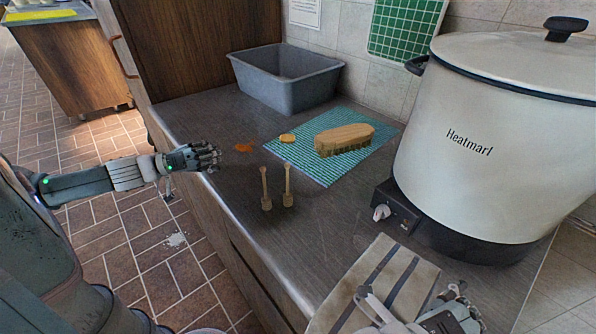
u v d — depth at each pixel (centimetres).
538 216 32.2
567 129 24.7
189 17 80.4
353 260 42.0
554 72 24.7
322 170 59.4
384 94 79.3
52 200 43.1
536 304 69.4
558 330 67.6
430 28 55.8
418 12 56.4
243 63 81.7
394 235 46.0
